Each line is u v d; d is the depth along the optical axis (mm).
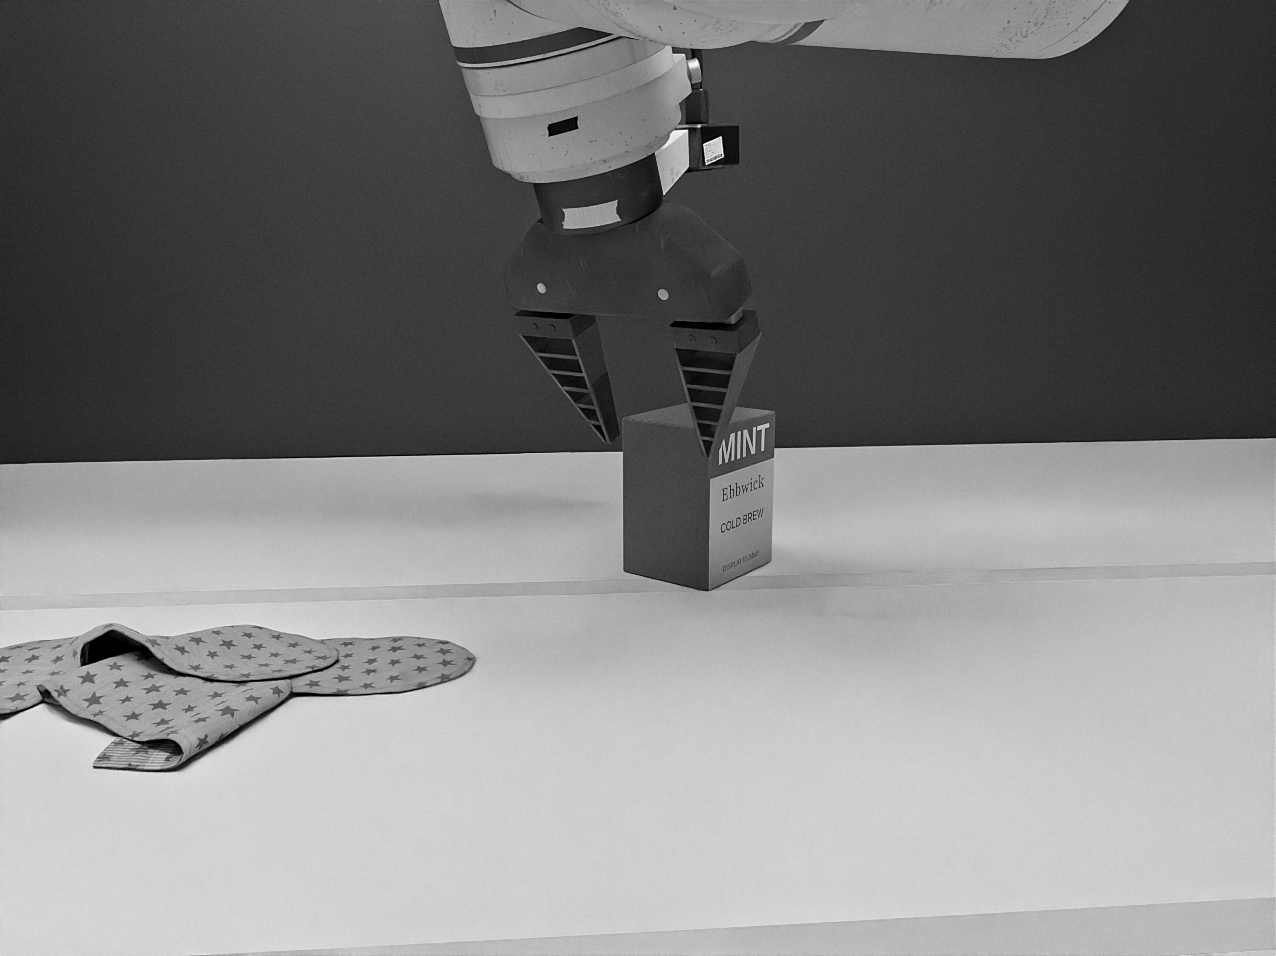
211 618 589
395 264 955
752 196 967
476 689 498
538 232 560
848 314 998
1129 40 962
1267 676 508
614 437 638
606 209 519
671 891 348
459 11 471
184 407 969
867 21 397
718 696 490
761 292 987
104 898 345
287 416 978
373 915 336
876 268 990
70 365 952
